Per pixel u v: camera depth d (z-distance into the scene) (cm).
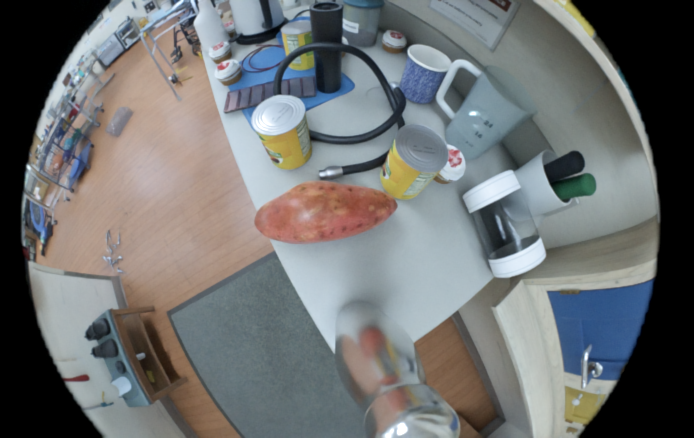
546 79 20.4
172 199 126.8
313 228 24.2
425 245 32.1
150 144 139.1
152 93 157.7
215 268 116.8
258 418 93.4
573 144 21.9
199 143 137.9
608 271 14.3
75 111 96.9
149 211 124.2
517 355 32.3
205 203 126.5
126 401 50.8
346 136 34.8
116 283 104.0
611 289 13.4
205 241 120.5
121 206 124.6
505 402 78.7
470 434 68.4
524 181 27.0
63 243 110.9
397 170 26.9
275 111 25.7
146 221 122.3
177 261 116.6
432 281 30.8
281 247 31.6
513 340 33.3
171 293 111.2
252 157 35.2
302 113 25.6
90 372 38.9
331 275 30.8
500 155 37.0
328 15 21.6
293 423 93.8
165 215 123.8
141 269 113.5
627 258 10.7
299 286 30.3
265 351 105.9
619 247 13.9
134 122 147.5
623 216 14.2
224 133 139.8
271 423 92.9
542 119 26.2
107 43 141.1
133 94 161.2
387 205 28.2
